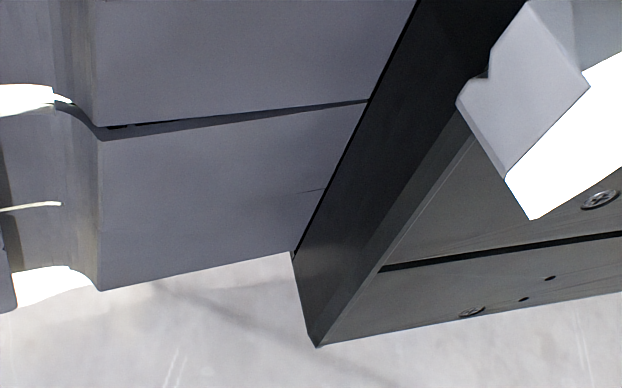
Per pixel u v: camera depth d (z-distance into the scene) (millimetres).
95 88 98
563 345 179
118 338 152
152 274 152
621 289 187
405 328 167
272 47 101
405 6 103
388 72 112
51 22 93
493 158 77
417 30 102
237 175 127
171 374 151
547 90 68
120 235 133
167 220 134
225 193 131
